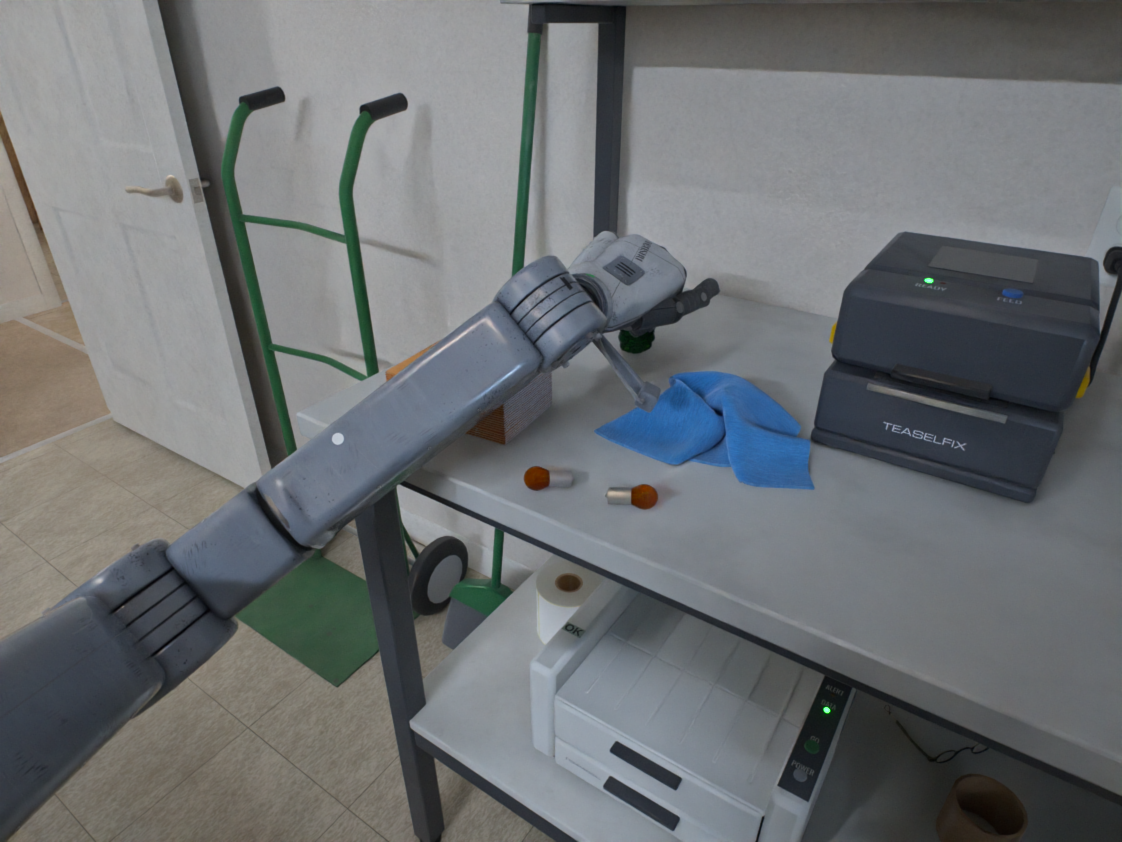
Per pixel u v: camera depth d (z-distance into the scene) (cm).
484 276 140.9
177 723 144.4
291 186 163.6
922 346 61.5
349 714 146.4
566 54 110.9
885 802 91.9
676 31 99.9
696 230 111.0
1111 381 84.1
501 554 146.0
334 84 142.1
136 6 146.8
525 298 59.9
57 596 176.9
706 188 107.2
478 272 141.4
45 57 176.8
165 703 148.7
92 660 43.7
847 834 88.3
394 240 151.4
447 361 59.1
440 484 68.1
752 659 94.2
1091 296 60.2
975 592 52.9
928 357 61.6
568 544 61.0
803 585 53.8
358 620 168.7
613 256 73.6
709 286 81.5
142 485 220.0
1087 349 54.7
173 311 194.6
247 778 133.8
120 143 173.9
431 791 115.2
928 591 53.1
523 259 122.7
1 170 325.7
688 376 75.0
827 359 89.9
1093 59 75.8
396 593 91.9
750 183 103.1
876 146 91.6
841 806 91.6
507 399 64.0
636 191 114.1
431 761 112.3
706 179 106.6
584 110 113.2
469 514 73.6
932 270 66.4
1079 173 80.7
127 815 127.2
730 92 99.2
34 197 213.0
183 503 211.6
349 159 118.5
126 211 185.3
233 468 215.1
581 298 60.3
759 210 104.0
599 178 109.7
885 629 49.8
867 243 97.3
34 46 176.8
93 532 199.5
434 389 58.8
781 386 83.3
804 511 61.9
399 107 123.0
